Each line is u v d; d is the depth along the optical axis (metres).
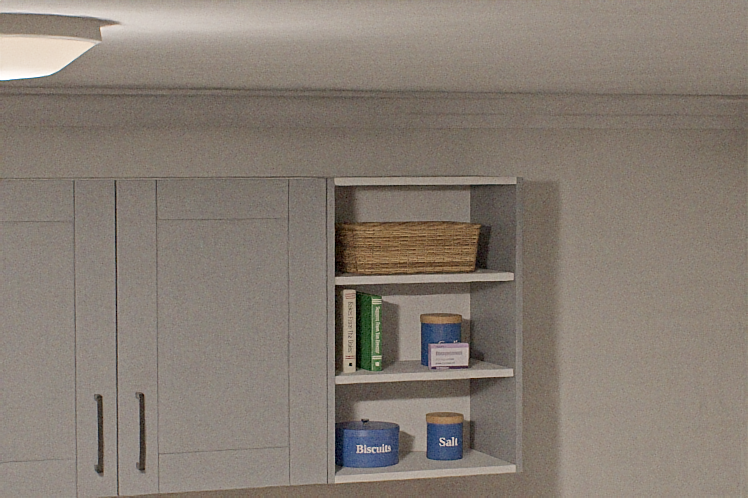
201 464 4.471
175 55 3.041
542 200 5.088
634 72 3.695
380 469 4.677
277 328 4.528
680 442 5.264
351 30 2.422
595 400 5.170
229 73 3.731
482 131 5.020
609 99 5.056
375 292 4.906
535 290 5.094
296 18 2.205
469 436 5.014
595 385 5.168
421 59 3.176
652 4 1.999
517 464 4.745
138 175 4.716
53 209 4.325
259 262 4.506
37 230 4.325
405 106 4.917
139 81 4.146
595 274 5.152
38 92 4.535
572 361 5.141
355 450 4.698
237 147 4.797
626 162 5.167
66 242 4.349
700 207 5.250
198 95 4.680
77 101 4.626
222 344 4.485
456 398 4.996
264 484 4.525
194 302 4.457
